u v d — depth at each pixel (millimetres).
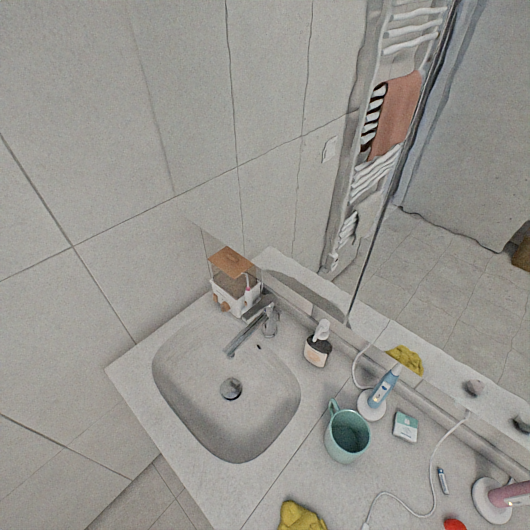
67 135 490
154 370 782
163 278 822
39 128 458
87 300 674
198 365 900
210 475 602
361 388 721
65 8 415
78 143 507
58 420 785
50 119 463
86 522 1158
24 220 503
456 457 623
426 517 555
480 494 565
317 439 648
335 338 778
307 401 705
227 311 859
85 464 970
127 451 1130
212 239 899
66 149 498
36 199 501
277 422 779
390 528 544
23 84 420
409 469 609
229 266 773
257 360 891
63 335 671
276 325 819
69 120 482
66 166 511
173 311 926
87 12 434
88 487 1049
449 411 642
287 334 836
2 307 545
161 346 817
